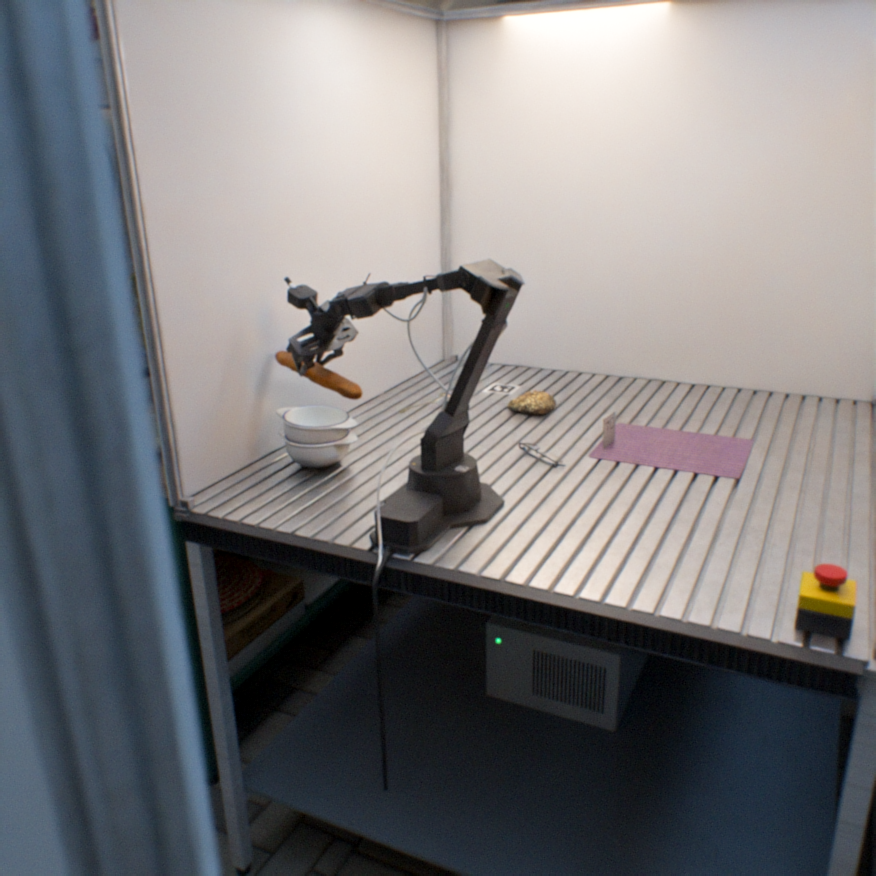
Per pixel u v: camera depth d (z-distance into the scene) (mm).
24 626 157
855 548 1311
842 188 1898
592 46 2039
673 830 1635
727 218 2028
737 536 1359
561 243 2233
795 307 2024
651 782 1758
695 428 1862
